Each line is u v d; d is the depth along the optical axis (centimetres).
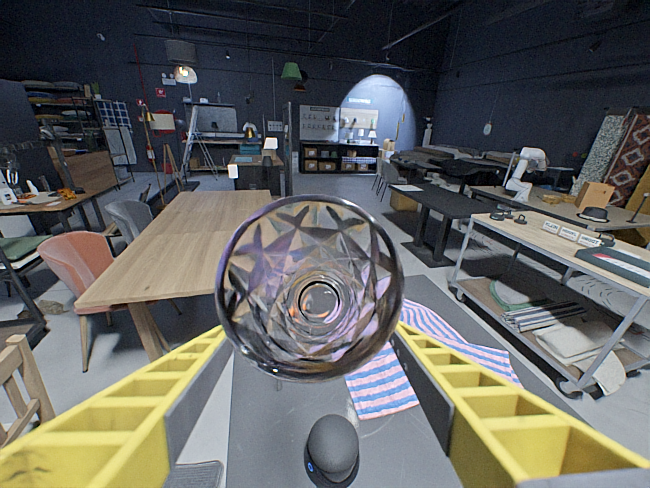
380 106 804.0
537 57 530.0
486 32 639.1
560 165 507.4
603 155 365.4
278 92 713.1
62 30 547.1
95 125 485.8
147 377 7.6
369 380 47.8
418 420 42.5
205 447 123.4
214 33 620.8
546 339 167.1
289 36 663.8
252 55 660.5
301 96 732.8
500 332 205.2
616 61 412.5
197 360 8.6
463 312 68.5
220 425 132.9
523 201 311.7
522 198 312.5
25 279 223.8
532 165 337.3
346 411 43.3
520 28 557.5
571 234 167.9
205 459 118.9
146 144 682.4
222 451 122.3
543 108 528.4
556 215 270.4
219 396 147.0
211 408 140.6
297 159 773.5
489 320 217.9
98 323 192.6
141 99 638.1
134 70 610.2
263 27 641.3
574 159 483.5
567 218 262.2
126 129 627.3
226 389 151.1
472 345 55.8
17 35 531.0
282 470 35.4
